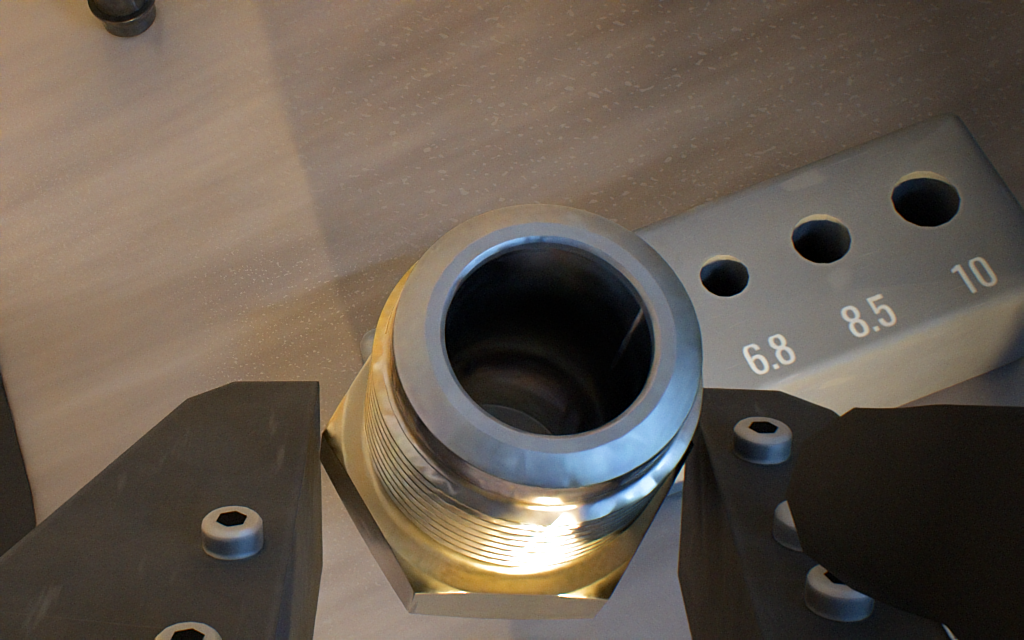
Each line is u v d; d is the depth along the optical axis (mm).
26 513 342
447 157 371
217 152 379
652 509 192
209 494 182
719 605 178
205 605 162
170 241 370
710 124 366
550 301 185
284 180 374
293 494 181
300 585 183
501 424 164
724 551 175
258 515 172
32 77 396
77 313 365
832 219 315
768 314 307
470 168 369
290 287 361
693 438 198
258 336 357
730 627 171
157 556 171
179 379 355
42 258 373
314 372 351
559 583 188
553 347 195
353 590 329
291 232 367
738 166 360
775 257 312
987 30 367
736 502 177
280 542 172
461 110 376
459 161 370
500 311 188
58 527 177
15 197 381
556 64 378
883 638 154
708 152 363
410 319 169
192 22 397
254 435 194
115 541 174
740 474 182
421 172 370
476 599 191
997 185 313
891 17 372
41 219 377
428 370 166
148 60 394
